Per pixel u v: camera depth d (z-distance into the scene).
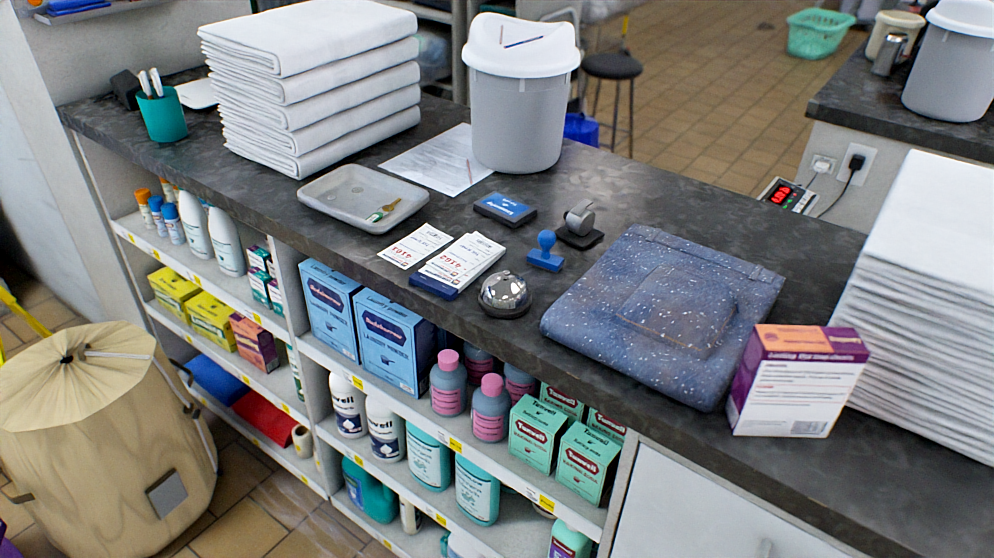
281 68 1.152
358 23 1.293
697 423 0.818
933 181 0.877
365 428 1.559
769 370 0.732
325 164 1.323
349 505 1.760
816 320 0.989
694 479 0.859
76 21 1.531
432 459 1.370
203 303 1.786
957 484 0.755
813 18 6.466
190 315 1.806
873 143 1.693
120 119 1.510
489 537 1.363
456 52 3.302
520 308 0.971
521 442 1.135
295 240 1.163
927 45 1.615
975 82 1.564
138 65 1.686
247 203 1.220
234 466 1.996
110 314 2.183
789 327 0.744
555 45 1.182
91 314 2.459
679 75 4.993
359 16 1.335
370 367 1.314
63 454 1.463
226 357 1.772
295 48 1.167
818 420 0.783
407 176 1.324
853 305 0.780
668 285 0.925
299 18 1.315
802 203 1.507
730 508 0.845
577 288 0.968
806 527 0.781
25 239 2.510
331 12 1.358
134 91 1.523
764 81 4.938
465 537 1.377
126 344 1.614
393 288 1.045
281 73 1.159
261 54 1.157
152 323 1.993
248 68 1.211
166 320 1.889
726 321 0.901
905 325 0.747
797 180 1.859
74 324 2.499
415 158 1.391
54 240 2.262
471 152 1.422
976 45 1.519
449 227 1.173
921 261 0.720
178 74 1.757
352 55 1.287
